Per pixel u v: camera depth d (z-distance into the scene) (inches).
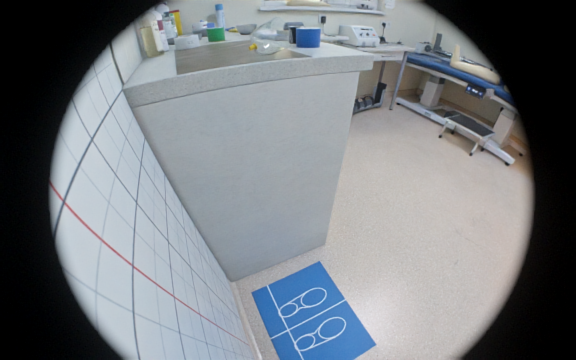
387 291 36.09
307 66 17.09
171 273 11.31
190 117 15.99
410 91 111.79
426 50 85.27
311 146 23.50
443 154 67.96
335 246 43.15
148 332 6.58
